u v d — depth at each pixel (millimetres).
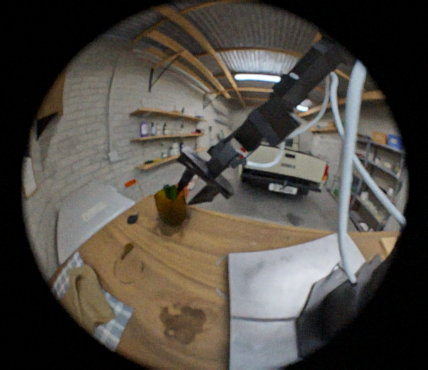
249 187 2520
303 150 4711
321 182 1415
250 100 3880
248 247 214
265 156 1642
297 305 70
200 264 179
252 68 1358
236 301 103
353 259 79
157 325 58
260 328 54
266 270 147
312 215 1509
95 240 164
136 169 1248
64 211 237
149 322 58
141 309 75
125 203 418
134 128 1041
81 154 497
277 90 91
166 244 214
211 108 2902
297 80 62
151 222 271
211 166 220
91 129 521
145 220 275
